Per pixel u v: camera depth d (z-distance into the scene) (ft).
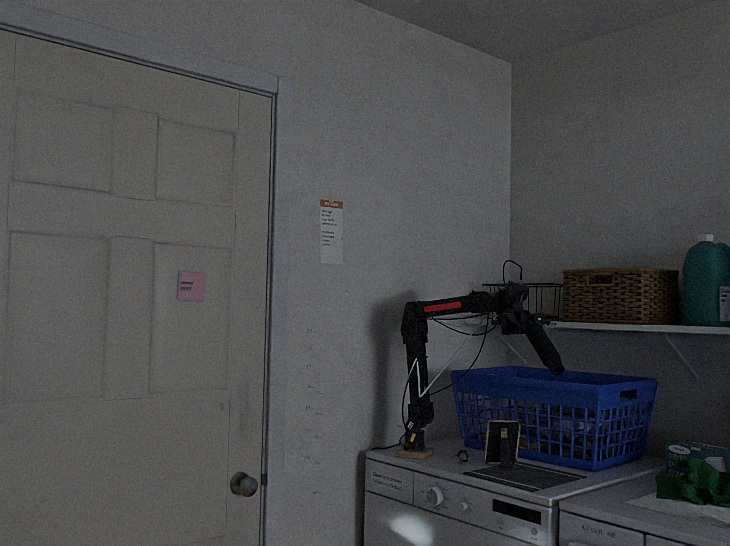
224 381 6.412
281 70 6.872
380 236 7.690
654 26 7.824
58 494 5.409
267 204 6.730
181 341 6.120
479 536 6.079
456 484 6.291
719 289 6.549
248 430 6.535
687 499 5.587
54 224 5.435
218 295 6.370
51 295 5.415
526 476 6.236
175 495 6.043
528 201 9.003
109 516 5.665
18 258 5.277
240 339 6.500
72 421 5.491
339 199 7.319
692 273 6.692
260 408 6.626
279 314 6.729
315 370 7.063
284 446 6.796
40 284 5.364
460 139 8.604
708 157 7.305
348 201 7.399
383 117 7.760
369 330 7.553
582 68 8.496
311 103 7.106
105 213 5.699
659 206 7.680
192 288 6.185
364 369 7.493
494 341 8.950
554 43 8.589
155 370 5.973
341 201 7.336
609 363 8.040
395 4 7.582
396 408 7.790
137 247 5.870
